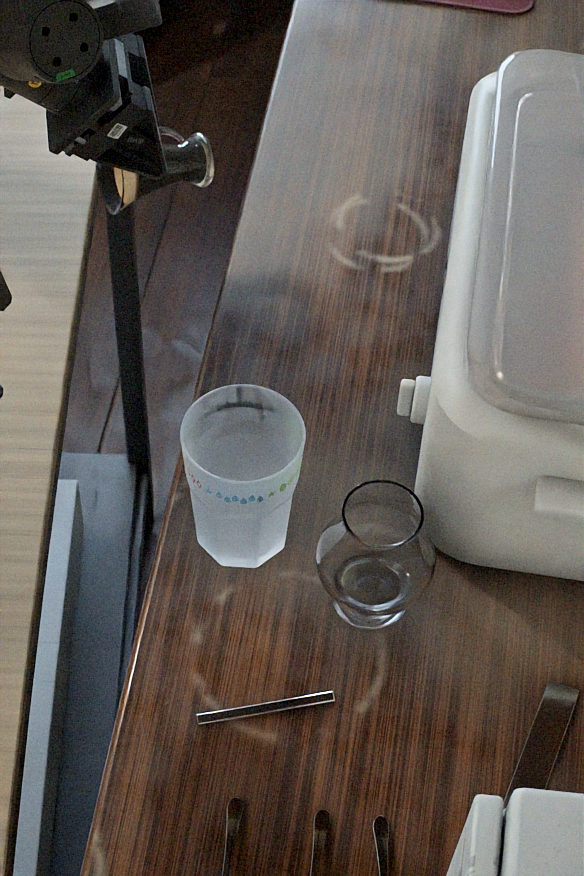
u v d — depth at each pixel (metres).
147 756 0.973
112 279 1.704
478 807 0.721
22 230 1.243
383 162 1.325
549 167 1.166
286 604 1.047
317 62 1.410
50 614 1.734
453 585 1.060
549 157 1.173
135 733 0.983
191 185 2.536
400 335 1.200
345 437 1.137
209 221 2.483
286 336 1.196
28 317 1.183
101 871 0.923
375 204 1.291
